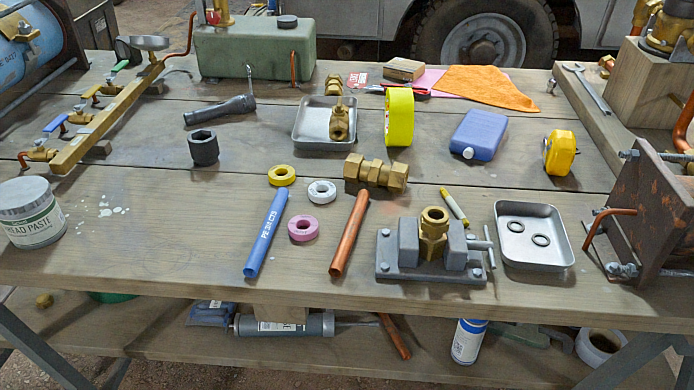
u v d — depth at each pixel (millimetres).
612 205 785
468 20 2476
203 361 1192
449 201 845
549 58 2559
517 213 829
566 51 3696
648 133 988
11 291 1759
